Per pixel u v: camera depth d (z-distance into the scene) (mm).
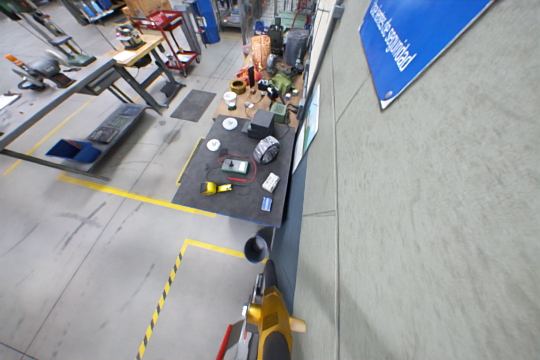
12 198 1525
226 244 1385
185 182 641
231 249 1366
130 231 1412
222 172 669
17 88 1160
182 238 1398
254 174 669
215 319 1128
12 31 3753
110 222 1445
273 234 1333
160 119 2147
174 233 1417
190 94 2432
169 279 1241
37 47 3250
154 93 2440
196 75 2725
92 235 1382
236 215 580
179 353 1031
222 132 785
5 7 942
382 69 142
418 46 101
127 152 1852
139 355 1016
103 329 1073
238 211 587
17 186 1593
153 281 1230
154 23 1864
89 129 2026
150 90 2477
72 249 1319
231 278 1259
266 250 1188
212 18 3021
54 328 1060
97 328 1074
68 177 1665
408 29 114
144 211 1507
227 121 791
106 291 1184
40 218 1438
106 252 1319
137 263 1288
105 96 2382
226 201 606
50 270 1234
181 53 2809
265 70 1274
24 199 1525
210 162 693
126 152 1852
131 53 1638
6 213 1448
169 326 1099
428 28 95
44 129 2012
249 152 727
